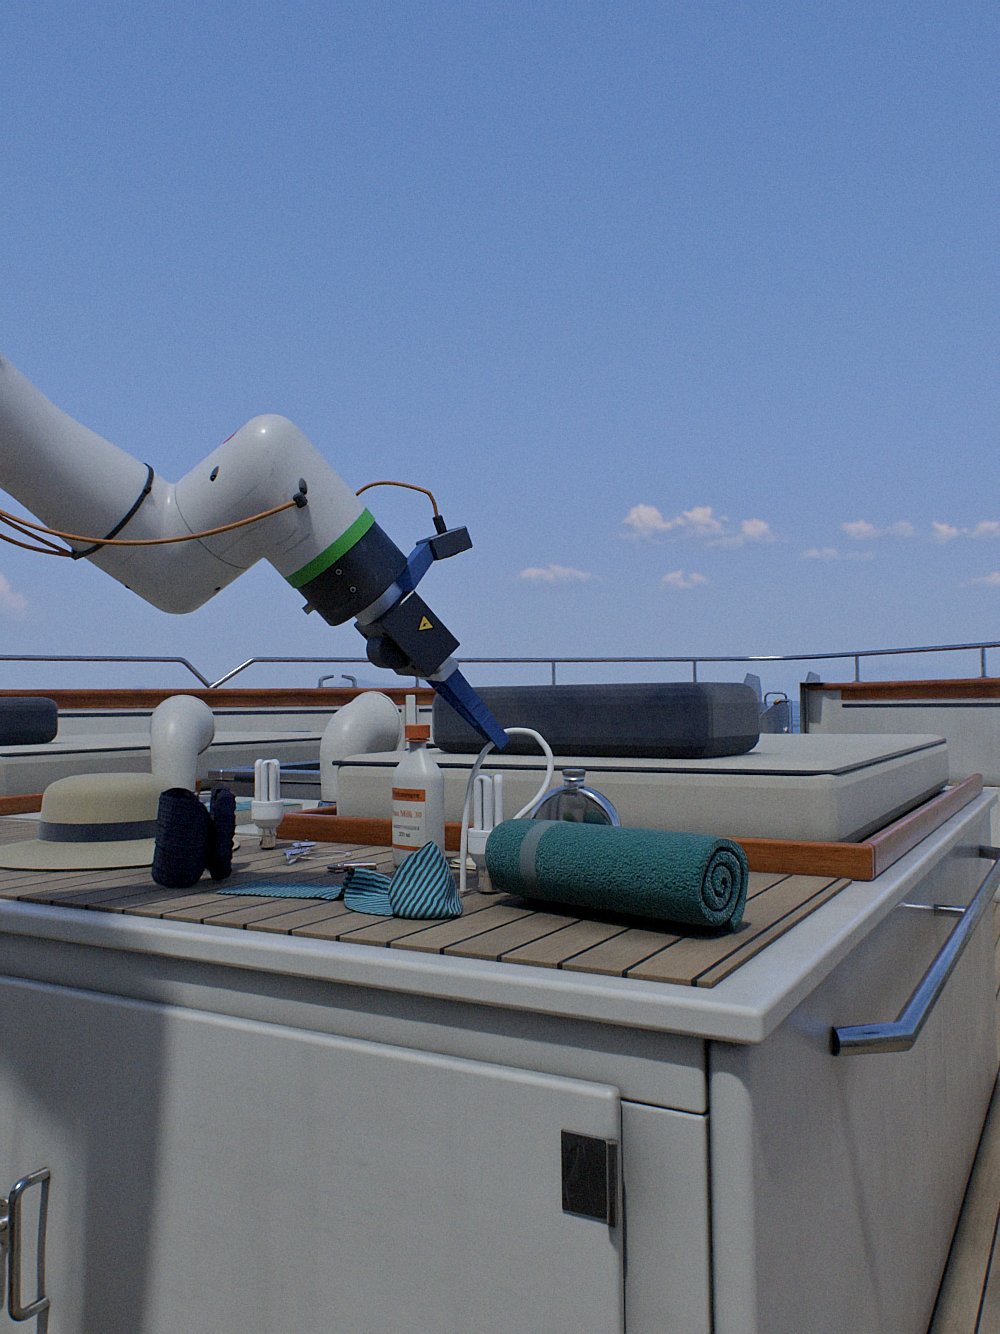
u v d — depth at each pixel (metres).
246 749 2.576
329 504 0.962
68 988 1.011
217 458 0.957
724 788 1.295
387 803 1.539
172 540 0.896
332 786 1.885
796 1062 0.807
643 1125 0.733
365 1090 0.828
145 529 0.961
